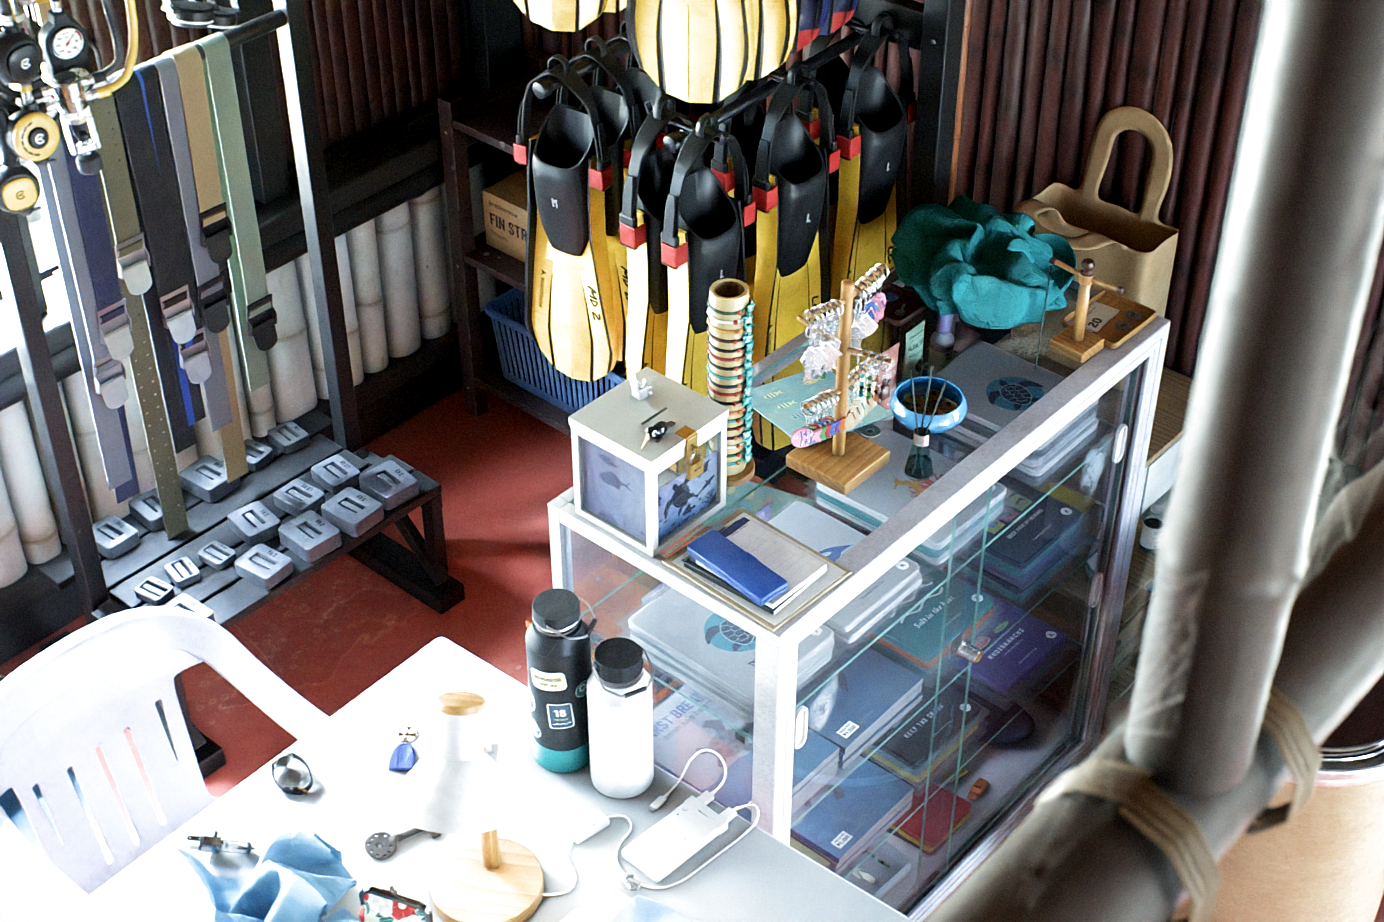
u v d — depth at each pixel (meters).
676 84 2.999
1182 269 3.576
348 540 3.937
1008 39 3.593
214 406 3.879
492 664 4.089
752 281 3.417
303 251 4.193
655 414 2.753
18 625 4.075
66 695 3.009
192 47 3.451
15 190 2.996
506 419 4.754
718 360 2.780
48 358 3.476
